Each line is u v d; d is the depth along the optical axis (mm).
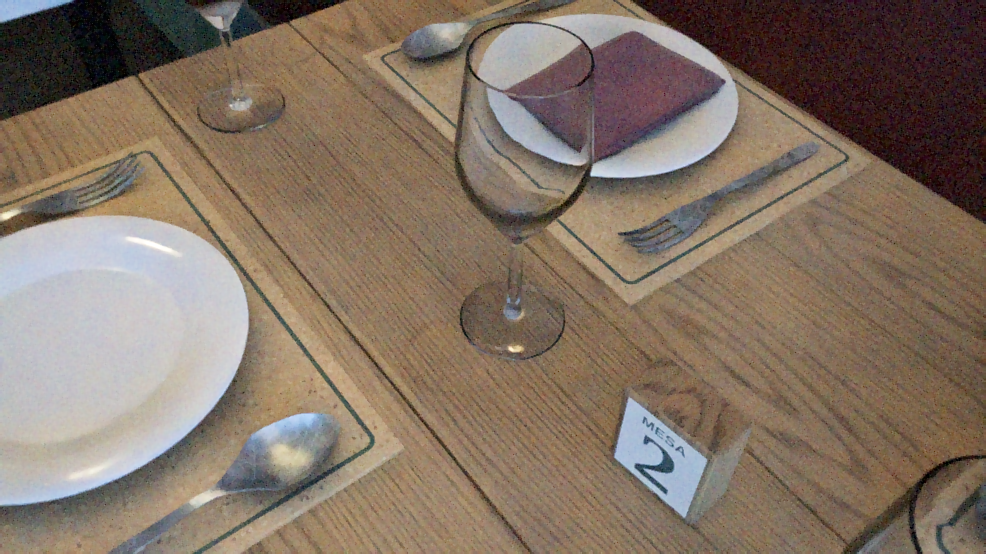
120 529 475
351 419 523
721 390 549
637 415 467
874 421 537
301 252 618
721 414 451
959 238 642
